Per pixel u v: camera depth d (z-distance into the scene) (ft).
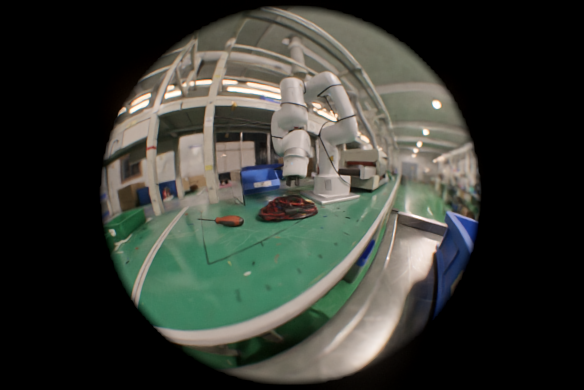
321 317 1.405
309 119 2.048
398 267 0.273
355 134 0.966
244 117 1.875
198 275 0.300
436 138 6.695
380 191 1.635
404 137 13.706
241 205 1.262
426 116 4.269
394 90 3.689
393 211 0.636
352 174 1.470
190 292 0.204
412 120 7.088
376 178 1.536
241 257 0.466
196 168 7.975
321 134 1.243
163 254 0.320
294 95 0.820
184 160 7.061
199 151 7.796
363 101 7.070
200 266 0.353
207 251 0.467
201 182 7.516
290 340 0.902
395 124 9.780
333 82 0.674
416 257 0.262
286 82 0.771
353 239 0.555
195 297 0.194
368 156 1.756
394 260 0.319
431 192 9.597
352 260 0.412
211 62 1.280
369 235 0.557
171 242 0.449
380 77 3.502
